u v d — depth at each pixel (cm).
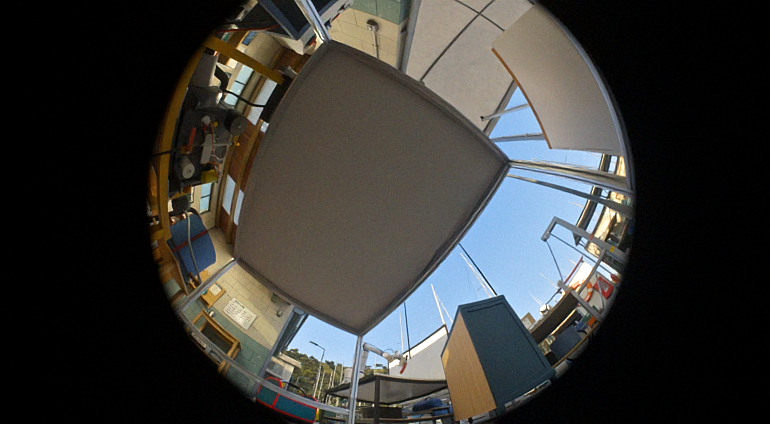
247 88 197.5
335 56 56.6
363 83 60.7
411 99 62.8
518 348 65.3
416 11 62.2
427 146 67.7
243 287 237.5
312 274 82.8
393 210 74.1
